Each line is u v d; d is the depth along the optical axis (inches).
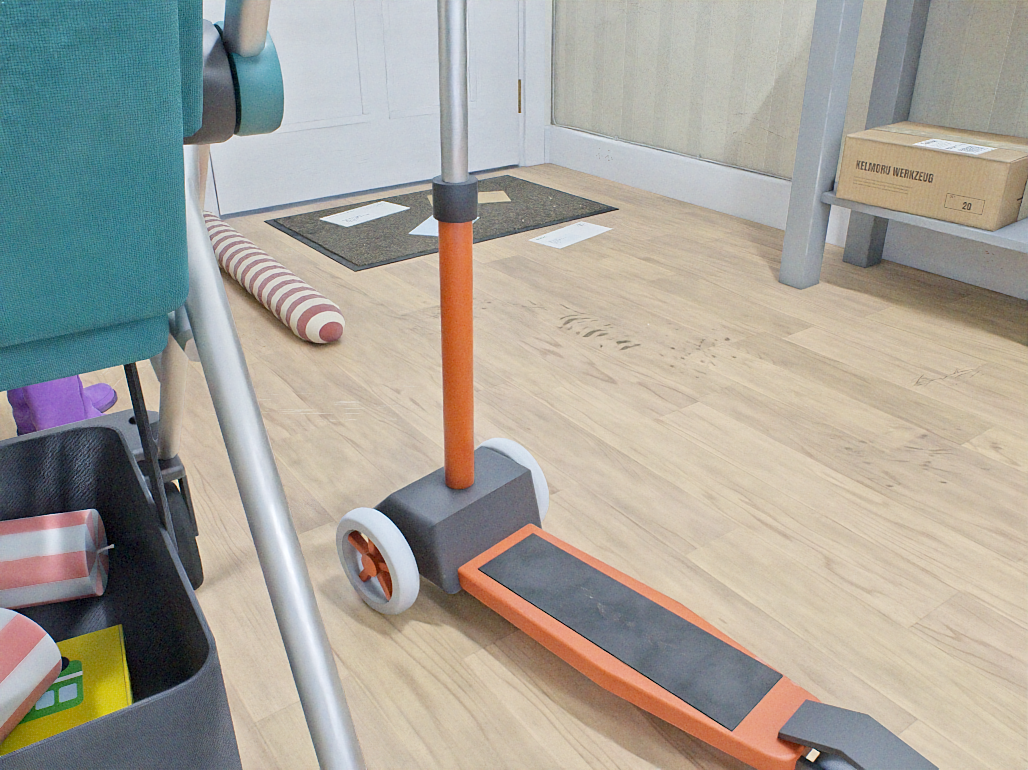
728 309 67.22
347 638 35.70
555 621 32.65
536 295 70.22
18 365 16.83
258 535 17.17
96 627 26.53
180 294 16.07
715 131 89.56
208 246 17.64
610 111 101.36
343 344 61.94
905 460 47.54
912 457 47.81
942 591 37.97
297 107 90.96
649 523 42.58
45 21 10.95
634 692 29.88
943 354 59.62
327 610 37.21
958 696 32.70
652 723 31.69
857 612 36.83
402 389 55.61
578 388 55.53
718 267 75.88
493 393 55.01
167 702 18.31
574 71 104.53
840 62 63.20
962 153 58.34
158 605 27.40
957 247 71.63
